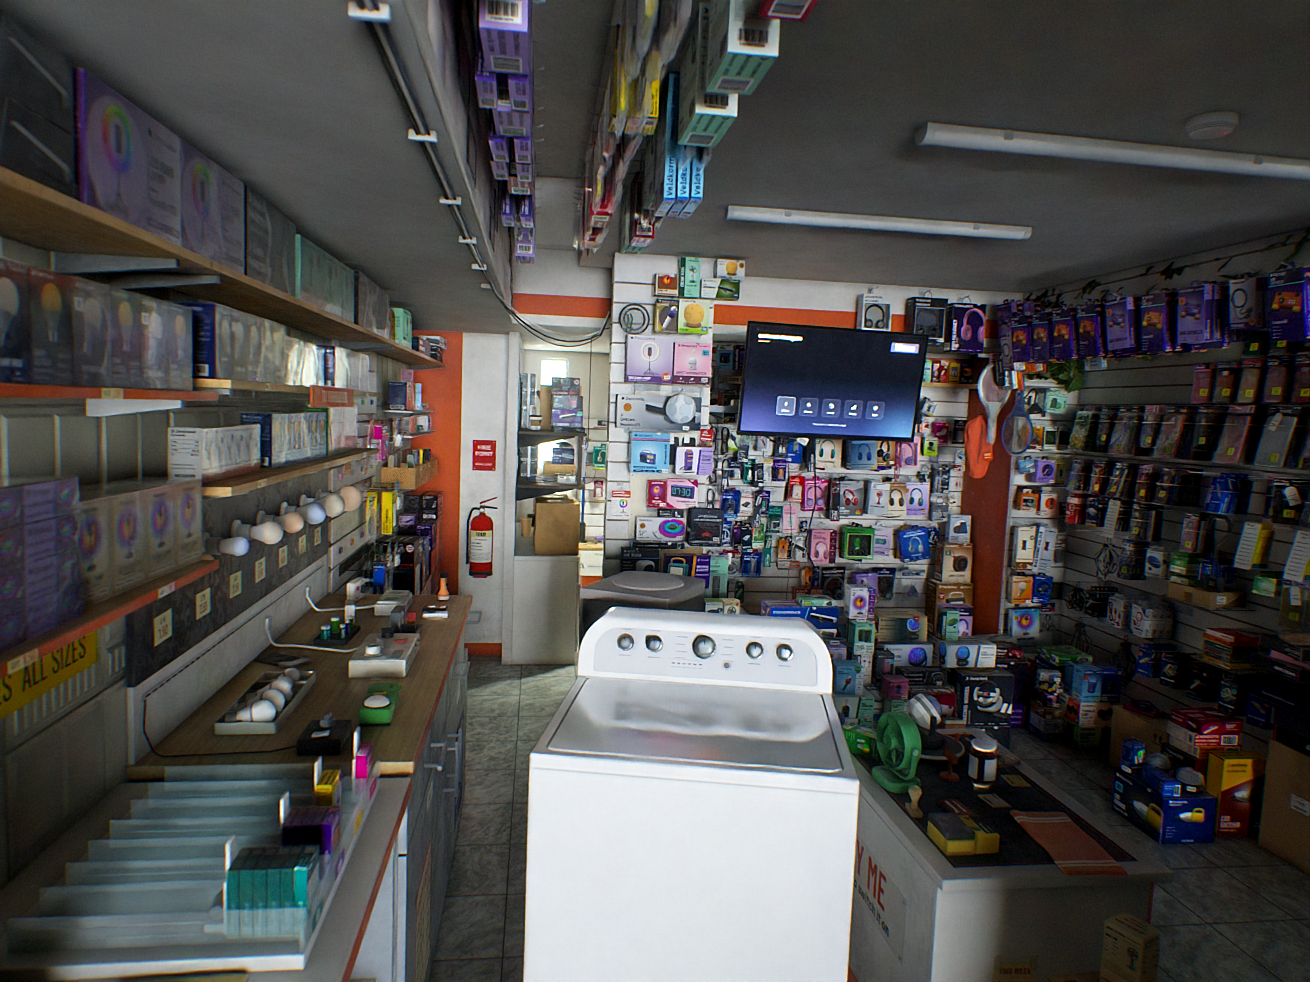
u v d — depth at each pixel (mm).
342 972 1150
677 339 4324
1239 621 3964
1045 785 2449
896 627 4111
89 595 1261
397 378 4843
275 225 1999
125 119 1255
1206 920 2888
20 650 1042
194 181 1498
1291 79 1870
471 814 3434
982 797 2351
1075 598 4951
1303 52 1736
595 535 7019
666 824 1802
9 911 1255
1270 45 1710
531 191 2323
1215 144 2312
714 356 5446
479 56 1439
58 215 1110
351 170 1676
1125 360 4763
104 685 1622
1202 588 3896
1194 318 3455
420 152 1537
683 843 1802
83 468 1517
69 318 1190
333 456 2696
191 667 1991
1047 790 2416
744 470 5432
